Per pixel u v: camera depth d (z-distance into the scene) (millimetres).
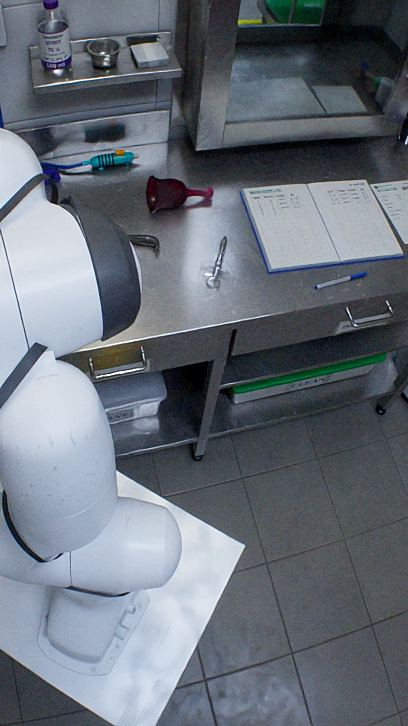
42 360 424
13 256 403
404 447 2050
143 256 1269
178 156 1445
